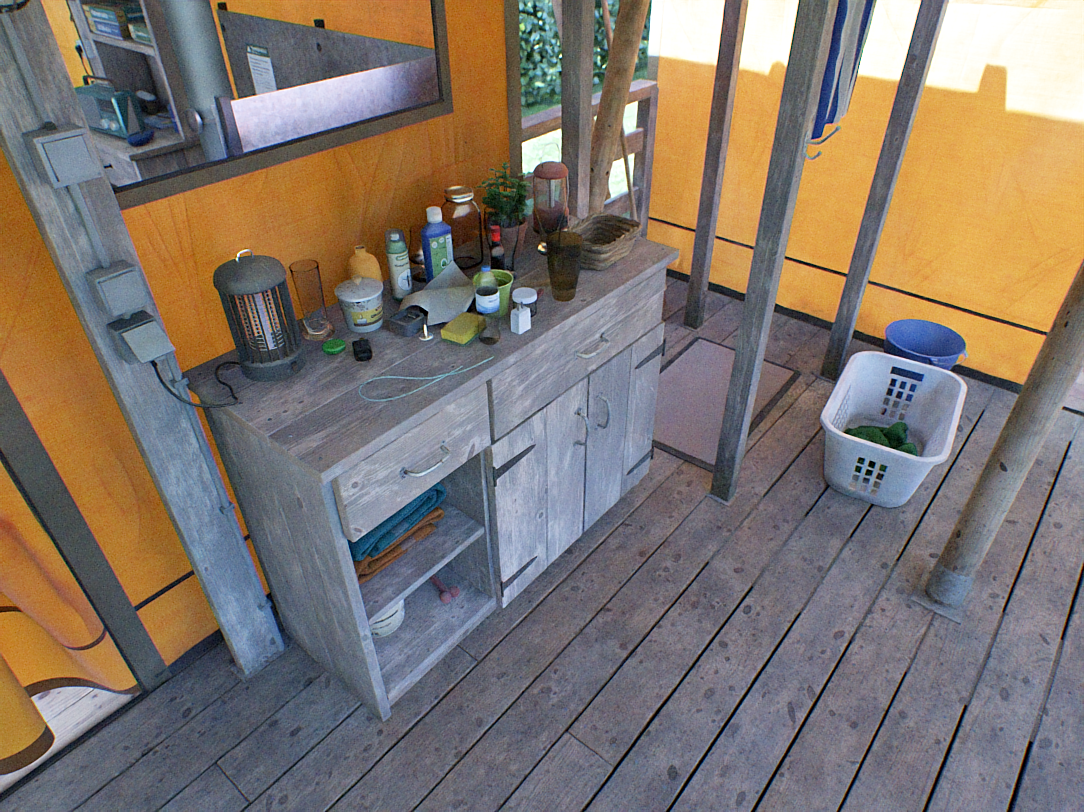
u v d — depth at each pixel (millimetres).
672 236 3631
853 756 1734
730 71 2661
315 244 1746
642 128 3311
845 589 2134
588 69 2025
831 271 3180
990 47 2444
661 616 2074
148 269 1460
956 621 2035
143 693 1861
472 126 1992
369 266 1641
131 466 1594
